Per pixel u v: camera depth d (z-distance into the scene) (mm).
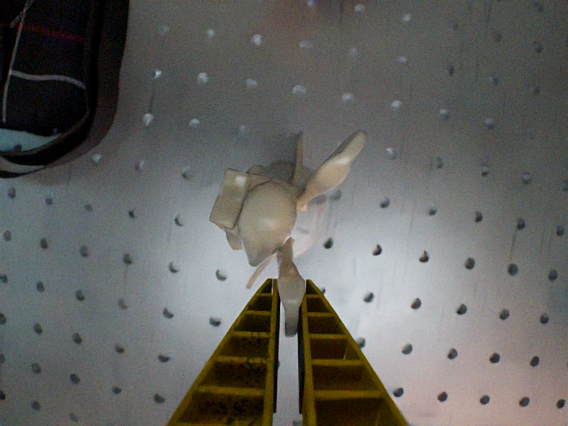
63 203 366
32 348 371
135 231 365
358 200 359
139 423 369
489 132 354
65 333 369
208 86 360
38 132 362
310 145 359
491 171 355
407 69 355
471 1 351
